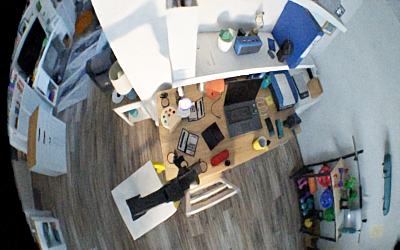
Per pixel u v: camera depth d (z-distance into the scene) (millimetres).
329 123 1353
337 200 904
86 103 1455
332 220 1122
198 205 766
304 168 1748
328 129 1377
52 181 758
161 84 990
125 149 1447
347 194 814
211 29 712
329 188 1267
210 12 610
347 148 1058
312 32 520
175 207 799
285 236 1439
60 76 1267
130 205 398
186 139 936
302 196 1583
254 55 725
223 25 710
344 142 1109
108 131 1450
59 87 1313
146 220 697
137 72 772
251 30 734
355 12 626
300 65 817
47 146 631
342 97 1102
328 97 1328
